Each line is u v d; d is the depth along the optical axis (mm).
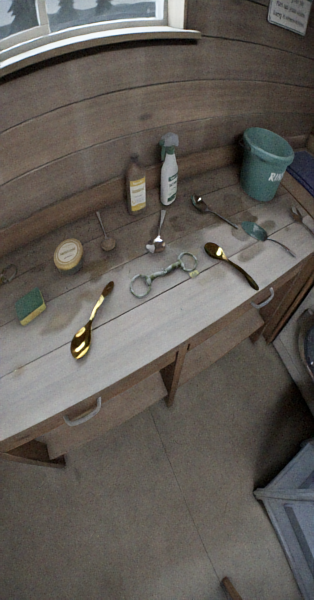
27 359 588
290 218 916
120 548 969
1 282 711
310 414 1312
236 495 1107
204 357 1284
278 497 835
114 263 765
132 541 991
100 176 838
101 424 1093
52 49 461
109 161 817
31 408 521
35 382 557
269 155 789
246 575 869
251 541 966
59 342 619
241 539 978
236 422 1325
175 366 872
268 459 1197
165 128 839
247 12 630
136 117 755
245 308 877
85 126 688
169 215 891
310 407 1300
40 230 816
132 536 1005
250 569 884
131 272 747
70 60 533
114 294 703
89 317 662
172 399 1280
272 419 1320
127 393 1179
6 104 511
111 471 1182
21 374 565
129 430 1306
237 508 1069
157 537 1006
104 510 1070
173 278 737
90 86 612
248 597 801
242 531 1001
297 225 895
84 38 503
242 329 1372
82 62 553
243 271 730
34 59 453
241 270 731
